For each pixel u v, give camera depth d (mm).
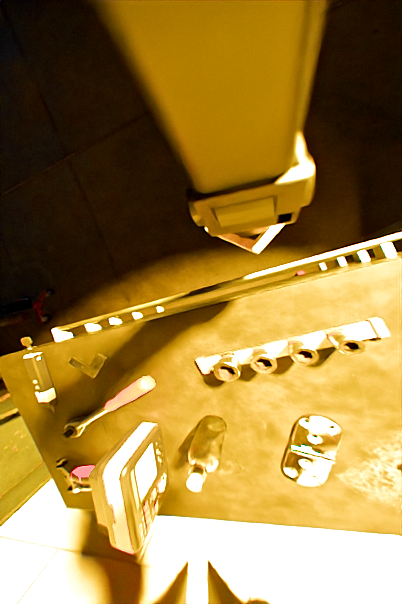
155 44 51
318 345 251
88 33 1269
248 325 278
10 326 1853
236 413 302
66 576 377
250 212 132
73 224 1508
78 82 1334
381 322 227
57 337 492
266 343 272
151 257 1380
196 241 1281
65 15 1291
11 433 632
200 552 366
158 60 54
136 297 1457
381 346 240
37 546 442
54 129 1433
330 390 262
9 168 1590
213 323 291
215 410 311
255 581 314
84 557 400
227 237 257
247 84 61
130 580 350
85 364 362
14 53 1428
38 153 1498
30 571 398
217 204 118
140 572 357
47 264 1630
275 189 107
